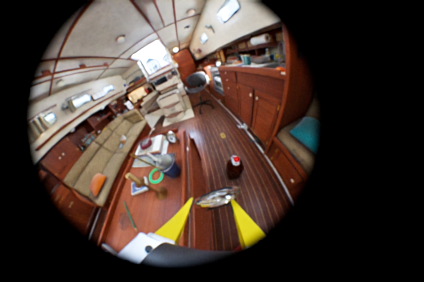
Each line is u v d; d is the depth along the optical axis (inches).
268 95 18.83
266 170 21.40
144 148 19.37
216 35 38.36
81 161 34.02
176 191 10.47
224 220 16.21
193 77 78.37
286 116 15.11
